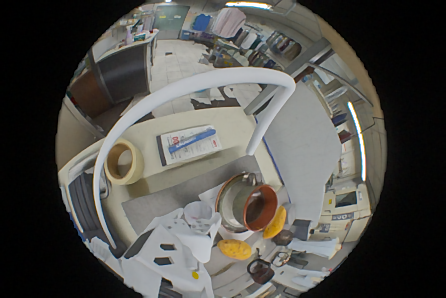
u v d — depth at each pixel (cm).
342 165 143.9
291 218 21.1
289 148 37.0
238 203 14.6
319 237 57.3
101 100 44.7
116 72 35.9
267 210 16.8
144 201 12.1
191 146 23.2
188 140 21.9
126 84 62.7
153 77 118.3
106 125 64.7
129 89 73.2
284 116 34.7
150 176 17.9
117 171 13.4
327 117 18.1
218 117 31.2
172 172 20.6
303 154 31.3
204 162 24.7
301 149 31.7
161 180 18.8
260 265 14.0
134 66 49.4
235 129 32.6
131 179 12.9
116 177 11.3
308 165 29.8
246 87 225.1
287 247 81.4
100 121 57.9
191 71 161.5
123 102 84.5
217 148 25.9
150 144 19.9
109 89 45.3
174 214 10.3
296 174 35.9
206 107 144.8
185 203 15.4
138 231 8.8
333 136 17.6
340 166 152.7
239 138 32.1
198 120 27.7
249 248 12.5
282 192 27.0
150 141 20.1
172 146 20.0
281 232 19.8
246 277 10.5
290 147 36.4
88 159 6.9
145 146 19.2
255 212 18.1
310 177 29.3
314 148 26.2
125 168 15.2
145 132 20.0
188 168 22.5
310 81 294.4
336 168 170.0
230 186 18.8
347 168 121.0
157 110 108.4
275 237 19.5
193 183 17.3
